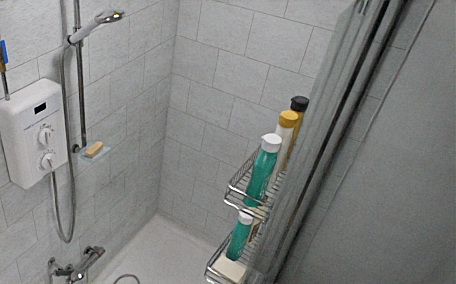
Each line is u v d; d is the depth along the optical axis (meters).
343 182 1.845
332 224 1.996
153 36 1.814
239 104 1.960
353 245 1.984
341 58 1.574
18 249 1.670
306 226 2.089
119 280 2.434
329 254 2.101
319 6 1.528
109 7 1.489
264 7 1.654
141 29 1.715
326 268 2.160
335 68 1.607
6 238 1.575
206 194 2.418
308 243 2.137
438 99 1.454
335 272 2.137
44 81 1.331
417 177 1.636
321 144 1.167
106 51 1.585
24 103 1.233
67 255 2.030
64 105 1.485
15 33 1.197
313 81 1.686
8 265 1.661
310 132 1.810
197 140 2.243
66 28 1.357
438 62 1.398
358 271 2.045
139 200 2.471
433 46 1.384
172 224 2.745
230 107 2.000
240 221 1.157
